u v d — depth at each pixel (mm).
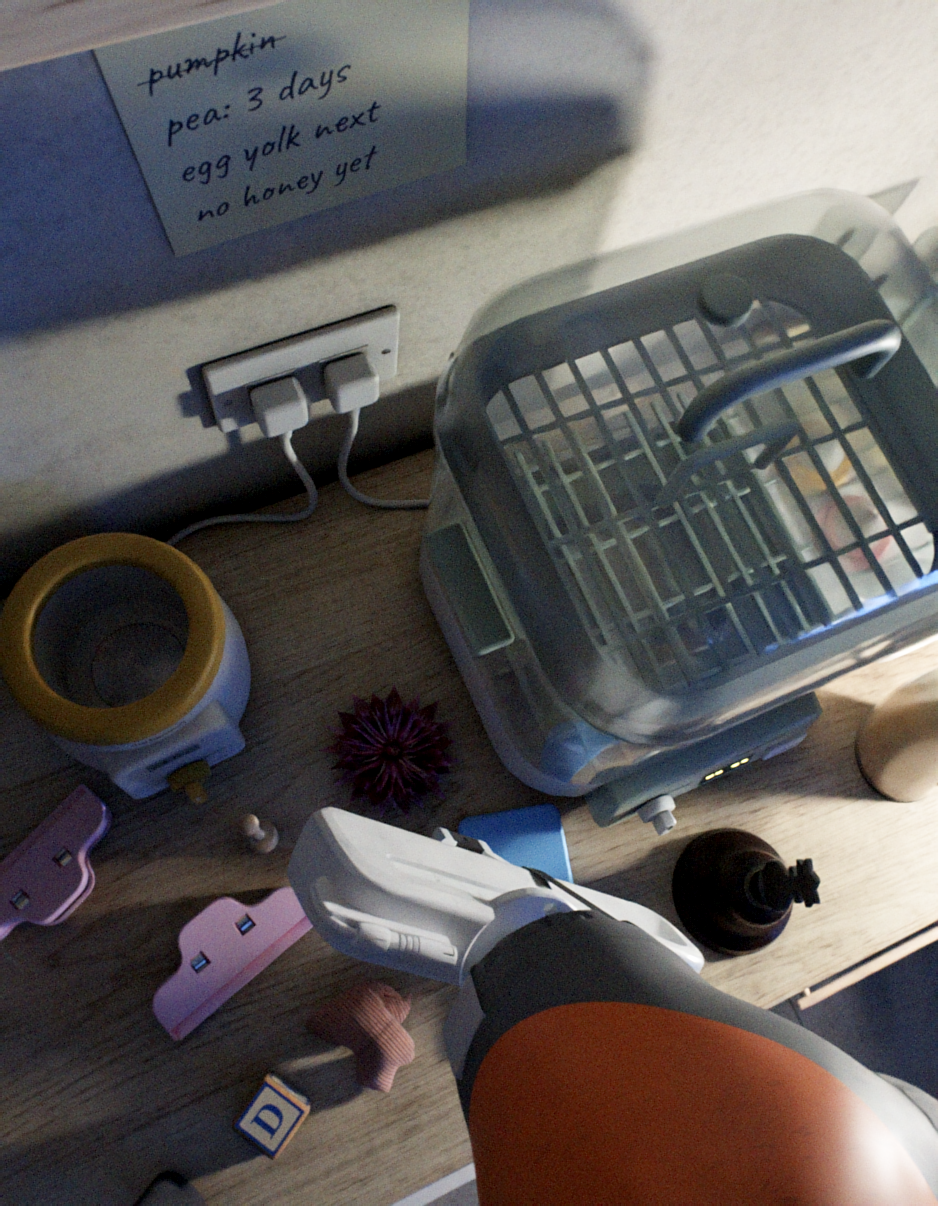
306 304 569
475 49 447
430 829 700
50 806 677
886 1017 1528
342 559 750
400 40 423
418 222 543
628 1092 287
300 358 602
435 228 554
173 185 444
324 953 669
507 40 450
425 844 484
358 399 627
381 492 769
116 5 133
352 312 595
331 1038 639
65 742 588
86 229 448
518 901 447
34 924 655
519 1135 307
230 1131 633
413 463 779
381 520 763
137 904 665
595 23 463
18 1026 637
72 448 603
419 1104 649
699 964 480
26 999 642
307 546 750
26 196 417
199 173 443
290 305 563
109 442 614
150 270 489
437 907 426
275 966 664
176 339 548
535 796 715
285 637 728
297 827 691
